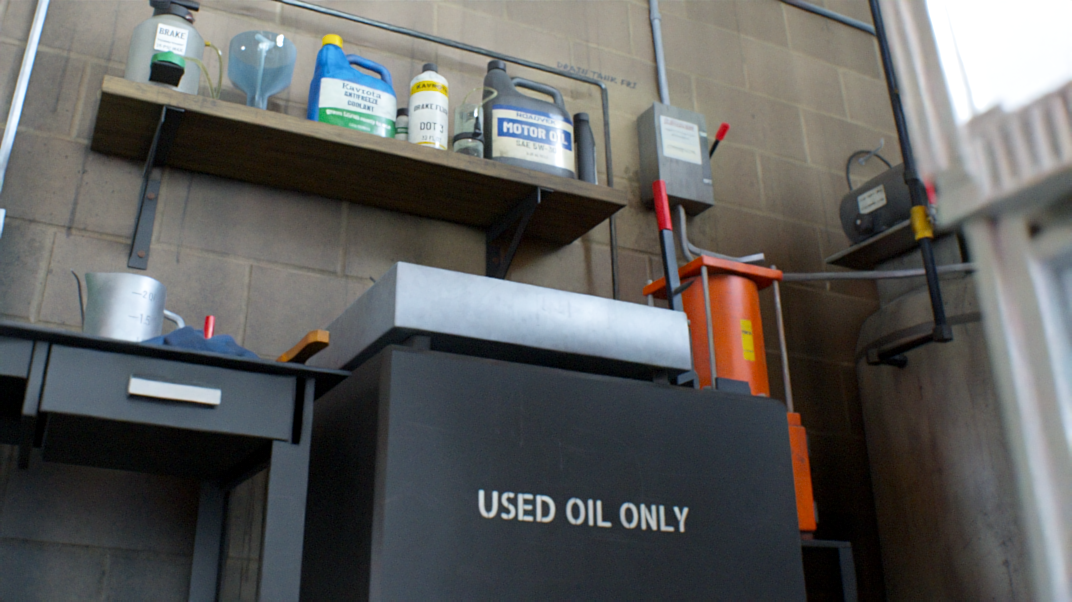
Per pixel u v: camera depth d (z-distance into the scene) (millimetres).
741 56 2901
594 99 2593
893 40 612
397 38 2416
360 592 1237
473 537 1274
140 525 1750
